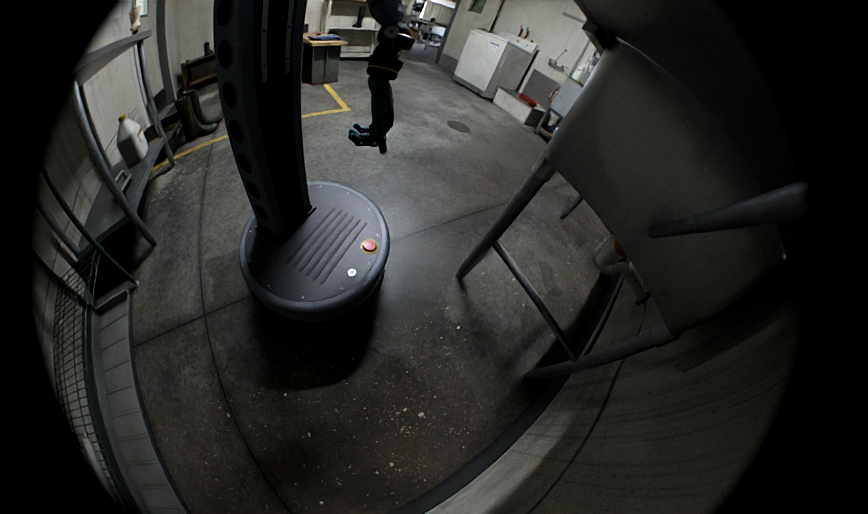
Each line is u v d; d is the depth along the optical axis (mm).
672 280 242
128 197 360
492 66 2148
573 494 184
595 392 448
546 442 402
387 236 633
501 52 1945
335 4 1651
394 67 310
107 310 267
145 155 471
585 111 295
